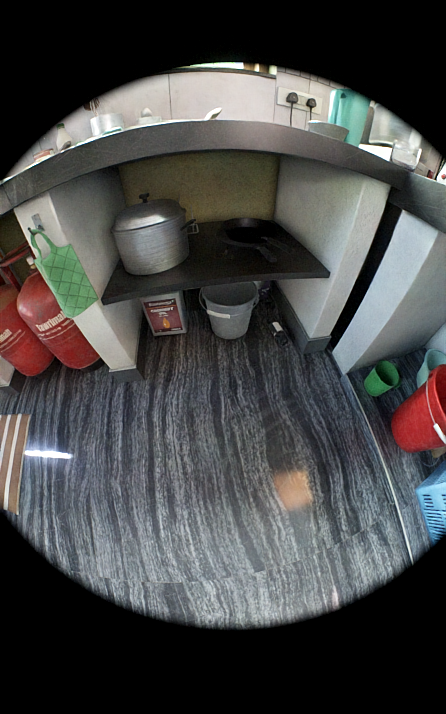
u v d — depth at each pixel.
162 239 0.498
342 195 0.419
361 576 0.305
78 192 0.326
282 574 0.358
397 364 0.795
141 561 0.369
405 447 0.529
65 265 0.348
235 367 0.861
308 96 0.387
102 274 0.516
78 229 0.360
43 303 0.460
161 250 0.521
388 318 0.531
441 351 0.697
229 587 0.333
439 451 0.488
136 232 0.450
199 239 0.733
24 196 0.183
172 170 0.637
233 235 0.678
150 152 0.221
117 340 0.613
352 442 0.642
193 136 0.215
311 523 0.469
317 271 0.595
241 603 0.293
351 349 0.757
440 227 0.249
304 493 0.541
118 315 0.635
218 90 0.369
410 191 0.285
